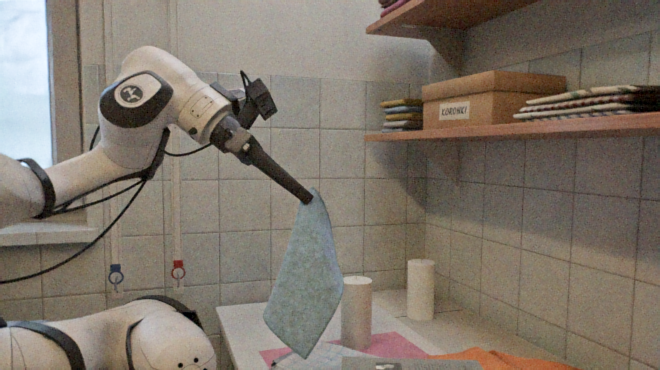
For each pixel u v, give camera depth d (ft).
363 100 5.005
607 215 3.184
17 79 4.570
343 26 4.865
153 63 2.535
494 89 3.141
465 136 3.263
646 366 2.949
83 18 4.102
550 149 3.633
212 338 4.700
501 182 4.160
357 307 3.568
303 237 2.546
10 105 4.477
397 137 4.183
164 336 2.167
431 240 5.251
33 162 2.270
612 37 3.121
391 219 5.231
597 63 3.231
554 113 2.689
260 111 2.642
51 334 2.059
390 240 5.249
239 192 4.664
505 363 3.263
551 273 3.650
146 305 2.509
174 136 4.412
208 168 4.549
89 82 4.158
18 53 4.454
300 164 4.841
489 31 4.267
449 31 4.558
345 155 4.992
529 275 3.868
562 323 3.560
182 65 2.602
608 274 3.186
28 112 4.521
